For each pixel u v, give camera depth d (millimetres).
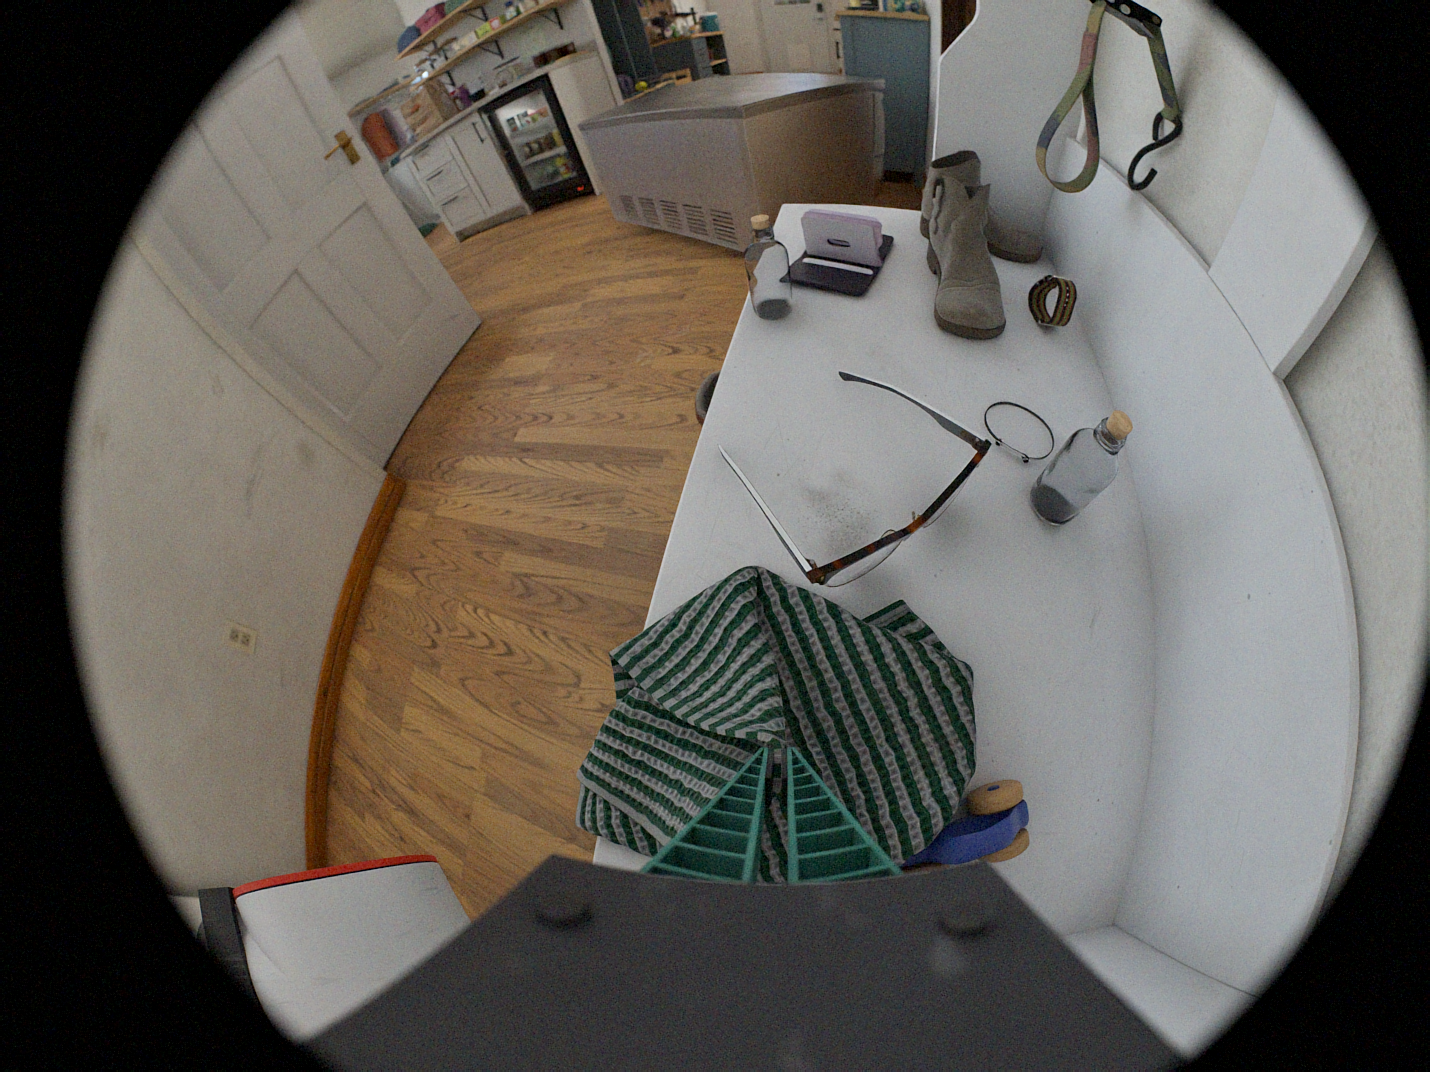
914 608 245
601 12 1407
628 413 1033
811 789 104
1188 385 174
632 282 1318
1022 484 266
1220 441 146
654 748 215
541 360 1210
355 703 797
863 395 317
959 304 307
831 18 2845
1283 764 57
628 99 1951
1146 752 170
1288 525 88
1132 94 128
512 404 1143
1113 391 278
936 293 347
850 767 201
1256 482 114
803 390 327
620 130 963
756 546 277
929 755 186
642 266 1361
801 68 3742
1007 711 208
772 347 353
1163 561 204
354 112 1386
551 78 1154
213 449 402
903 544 263
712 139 826
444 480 1066
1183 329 169
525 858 607
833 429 307
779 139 825
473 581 898
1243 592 120
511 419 1113
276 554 632
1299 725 55
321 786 657
